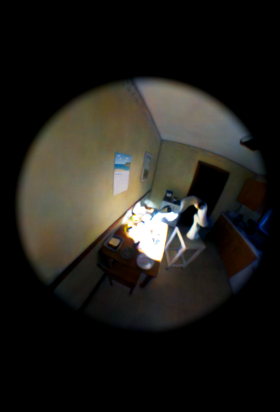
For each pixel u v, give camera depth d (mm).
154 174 2431
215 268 1358
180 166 2099
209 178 3015
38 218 238
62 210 358
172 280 1174
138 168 1205
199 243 1086
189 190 2265
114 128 492
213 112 488
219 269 1325
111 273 536
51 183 268
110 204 822
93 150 427
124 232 1132
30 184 183
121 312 673
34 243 220
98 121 353
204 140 1218
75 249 491
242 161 1218
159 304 821
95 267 793
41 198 239
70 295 429
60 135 222
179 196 2452
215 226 2299
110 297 819
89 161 434
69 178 351
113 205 883
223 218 2013
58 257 354
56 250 341
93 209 607
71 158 321
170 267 1406
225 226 1823
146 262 794
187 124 911
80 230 518
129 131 667
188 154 1893
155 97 531
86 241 599
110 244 866
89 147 391
